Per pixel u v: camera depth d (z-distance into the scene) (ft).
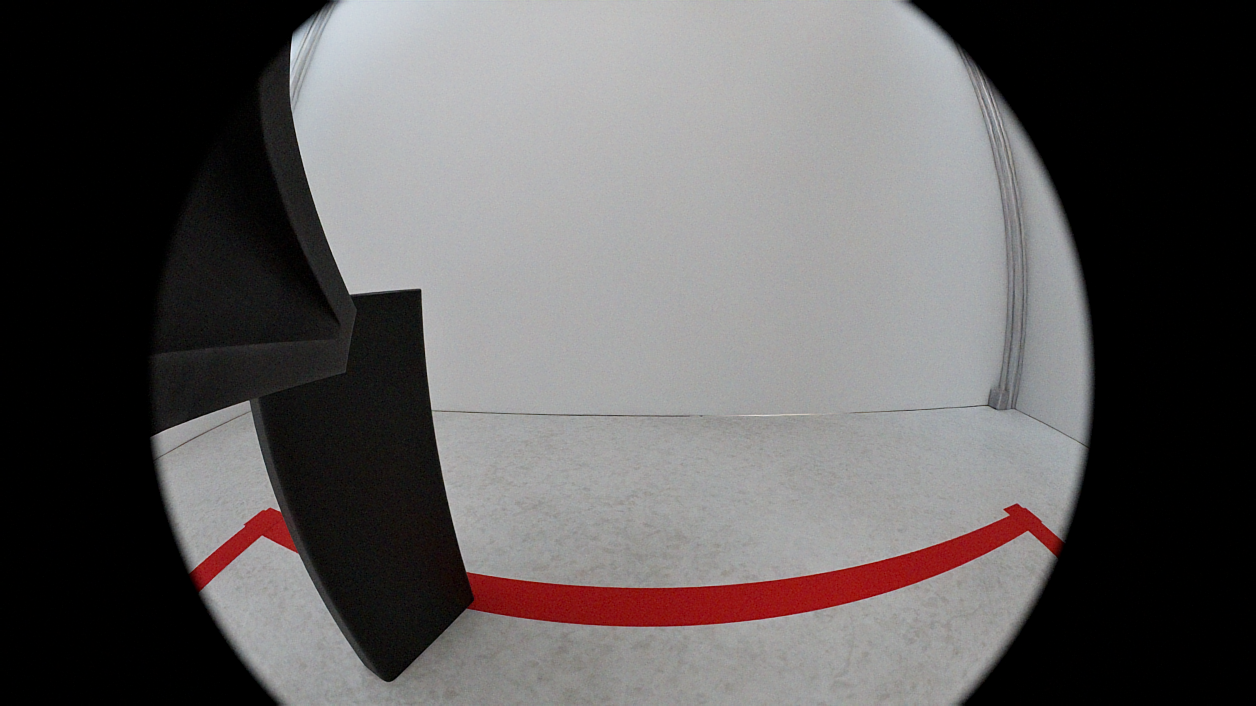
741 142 1.097
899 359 1.237
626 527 0.691
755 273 1.201
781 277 1.199
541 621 0.452
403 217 1.194
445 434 1.131
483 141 1.125
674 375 1.290
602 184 1.155
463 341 1.293
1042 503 0.461
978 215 1.056
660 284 1.224
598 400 1.320
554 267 1.224
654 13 0.970
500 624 0.438
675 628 0.441
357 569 0.289
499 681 0.339
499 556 0.590
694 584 0.530
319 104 1.050
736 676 0.347
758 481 0.847
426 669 0.333
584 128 1.109
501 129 1.114
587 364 1.294
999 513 0.512
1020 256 0.982
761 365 1.270
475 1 0.947
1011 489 0.578
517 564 0.574
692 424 1.237
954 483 0.693
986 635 0.247
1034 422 0.952
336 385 0.281
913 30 0.821
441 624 0.401
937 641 0.293
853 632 0.374
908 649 0.305
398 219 1.196
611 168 1.141
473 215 1.190
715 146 1.106
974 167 0.997
